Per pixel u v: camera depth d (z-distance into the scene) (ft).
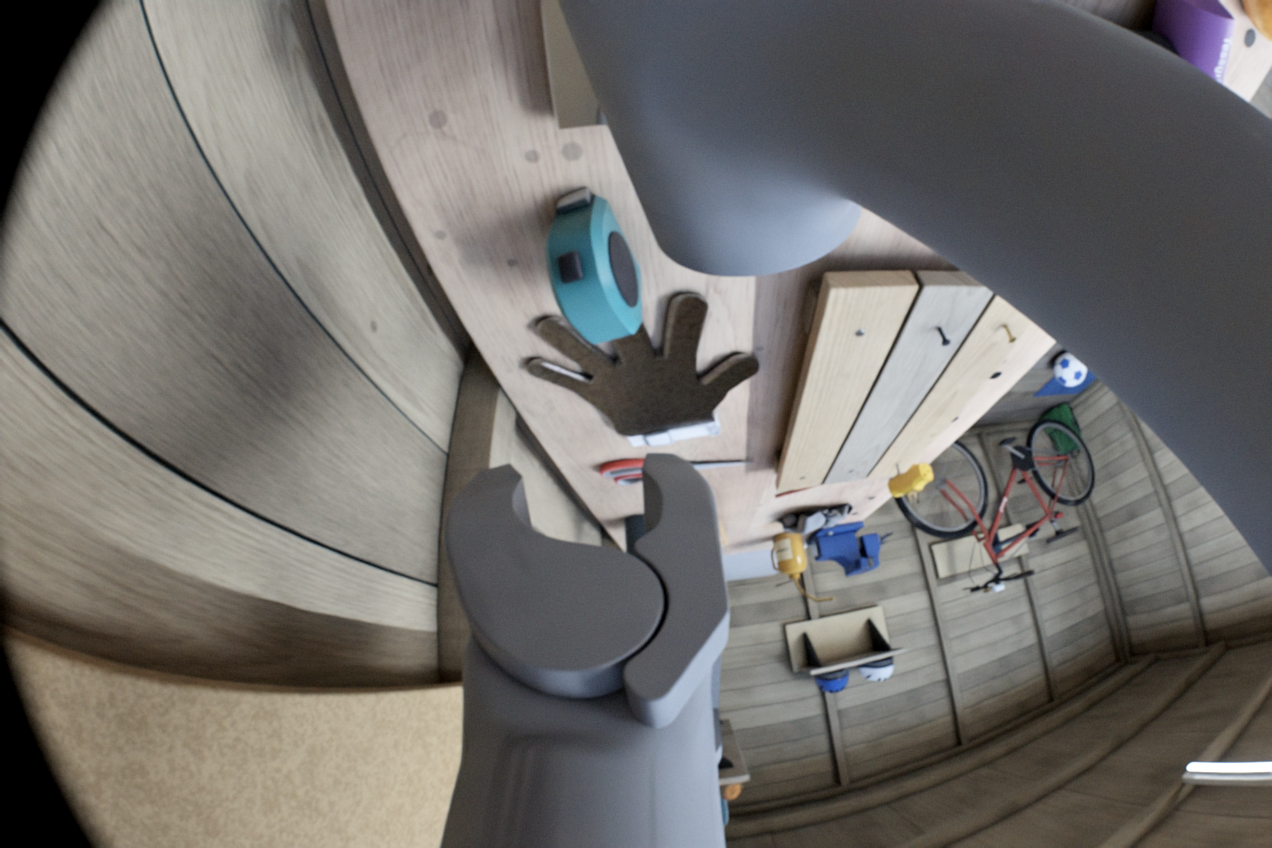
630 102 0.216
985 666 7.830
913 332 1.122
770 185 0.248
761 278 1.039
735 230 0.318
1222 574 5.558
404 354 0.904
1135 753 3.758
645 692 0.240
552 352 1.139
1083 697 7.071
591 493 2.140
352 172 0.591
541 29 0.433
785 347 1.314
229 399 0.344
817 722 7.103
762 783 6.447
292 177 0.413
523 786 0.184
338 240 0.595
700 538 0.392
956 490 7.624
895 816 4.895
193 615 0.215
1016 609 8.474
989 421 10.247
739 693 7.233
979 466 8.083
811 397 1.358
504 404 1.279
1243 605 4.895
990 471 10.040
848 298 0.967
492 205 0.697
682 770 0.242
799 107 0.168
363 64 0.351
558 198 0.729
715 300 1.084
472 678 0.255
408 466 0.903
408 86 0.426
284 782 0.179
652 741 0.245
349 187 0.594
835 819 5.262
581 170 0.688
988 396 1.859
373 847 0.252
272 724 0.204
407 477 0.893
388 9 0.294
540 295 0.945
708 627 0.297
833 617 7.937
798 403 1.410
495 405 1.216
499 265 0.833
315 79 0.375
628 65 0.191
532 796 0.179
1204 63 0.330
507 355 1.106
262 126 0.294
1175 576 6.823
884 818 4.920
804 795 6.282
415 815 0.369
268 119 0.302
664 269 0.960
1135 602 7.926
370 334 0.751
